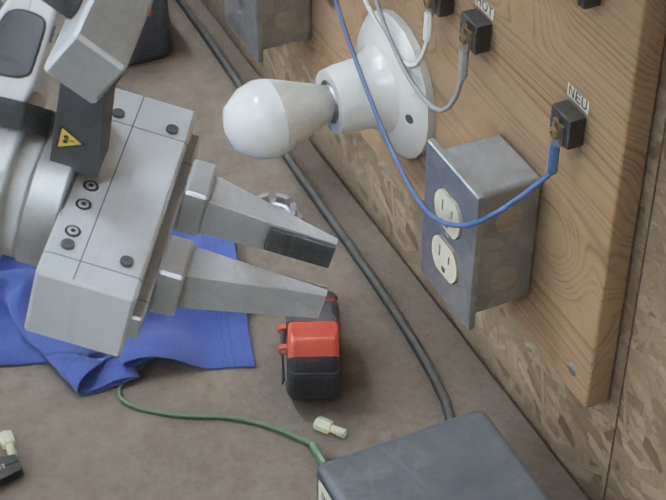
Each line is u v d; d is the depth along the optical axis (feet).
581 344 3.621
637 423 3.627
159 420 4.113
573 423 3.915
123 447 4.044
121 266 2.372
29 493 3.930
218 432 4.084
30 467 3.992
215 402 4.162
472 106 3.792
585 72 3.286
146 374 4.236
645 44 3.090
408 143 4.076
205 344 4.302
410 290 4.485
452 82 3.853
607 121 3.260
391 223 4.612
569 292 3.606
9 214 2.430
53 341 4.230
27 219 2.428
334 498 3.617
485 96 3.717
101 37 2.174
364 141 4.628
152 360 4.275
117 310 2.350
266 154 3.972
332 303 4.093
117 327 2.372
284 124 3.932
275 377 4.230
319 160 4.922
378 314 4.412
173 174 2.541
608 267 3.431
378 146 4.369
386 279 4.519
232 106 3.951
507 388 4.204
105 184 2.486
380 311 4.421
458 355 4.295
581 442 3.903
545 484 3.960
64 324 2.382
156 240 2.484
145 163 2.542
